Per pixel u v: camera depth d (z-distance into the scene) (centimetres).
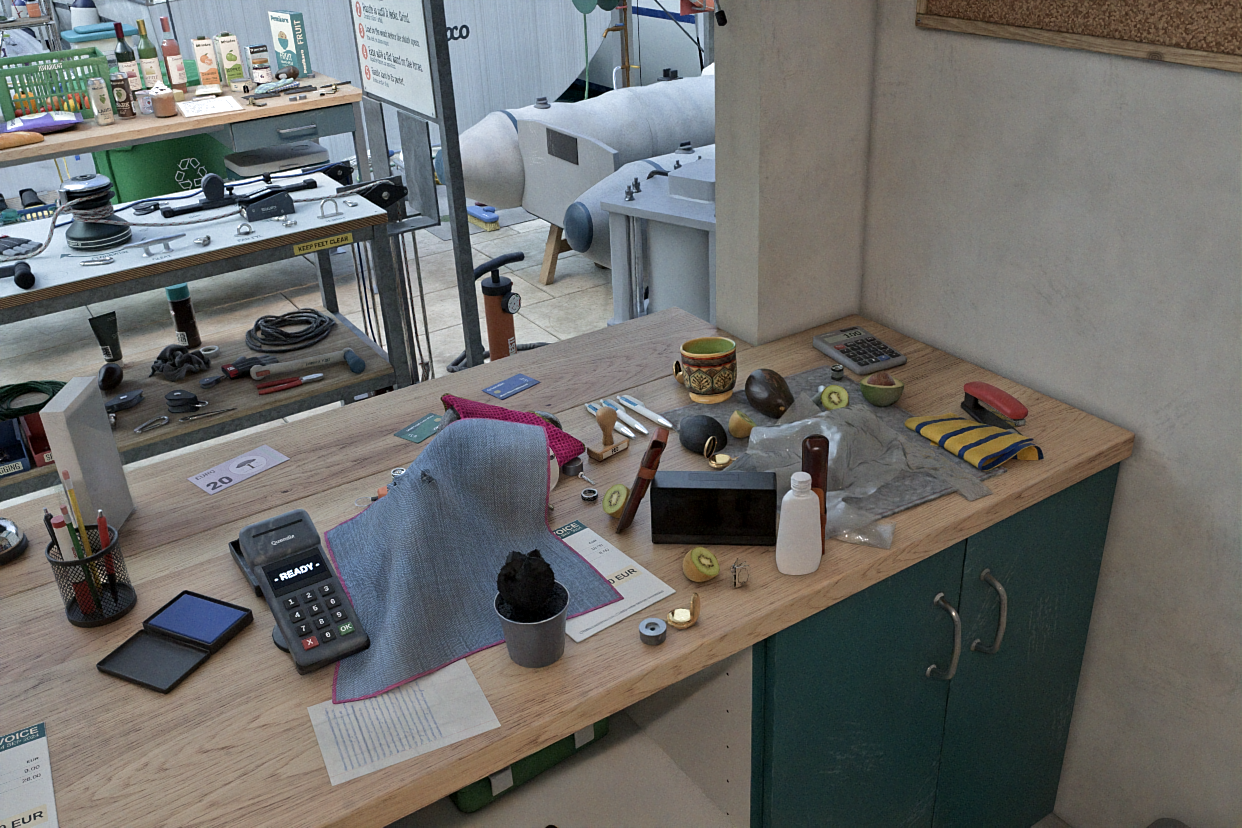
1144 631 174.9
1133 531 171.2
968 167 178.0
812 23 178.2
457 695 120.2
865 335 195.2
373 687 121.1
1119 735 185.4
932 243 189.2
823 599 135.8
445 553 133.6
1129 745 184.2
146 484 163.6
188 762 113.0
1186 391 156.6
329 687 122.2
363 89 340.8
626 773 164.7
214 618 131.9
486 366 194.9
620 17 691.2
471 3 863.6
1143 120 150.3
